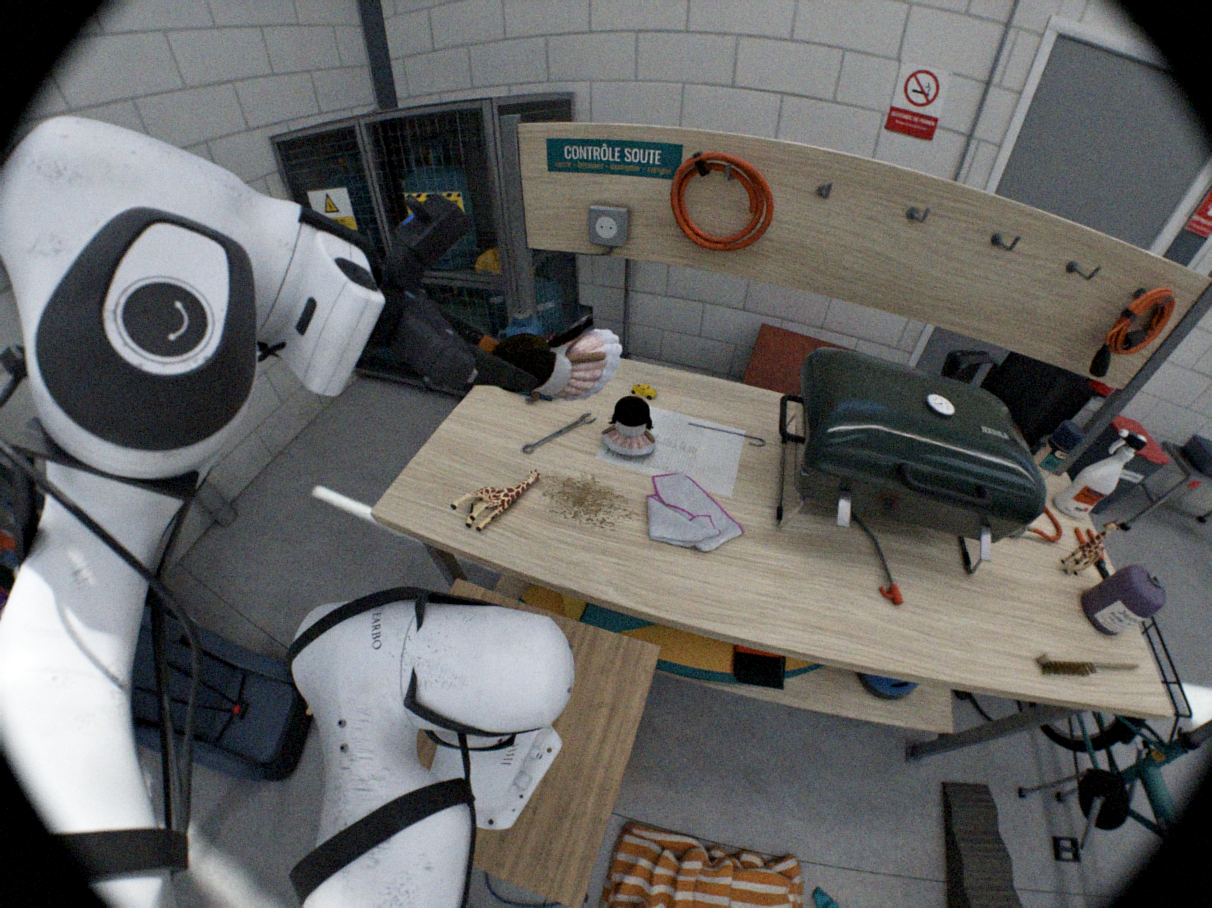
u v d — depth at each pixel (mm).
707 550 744
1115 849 756
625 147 761
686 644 1206
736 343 2418
